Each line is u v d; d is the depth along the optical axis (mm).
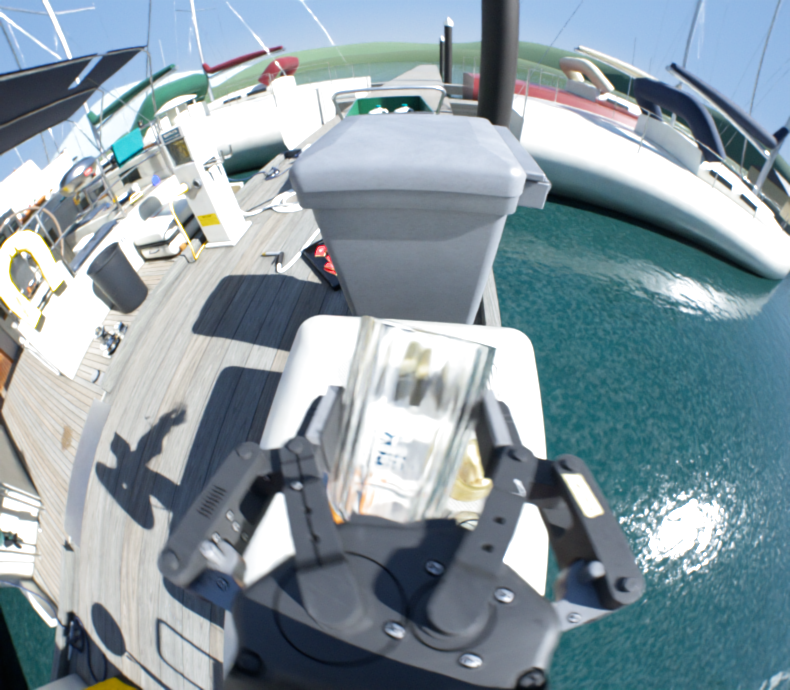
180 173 1344
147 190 1923
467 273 674
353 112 1902
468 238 583
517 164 434
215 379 1206
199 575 51
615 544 51
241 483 78
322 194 514
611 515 60
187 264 1779
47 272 872
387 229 592
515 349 522
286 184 2401
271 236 1859
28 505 481
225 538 68
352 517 72
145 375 1231
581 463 81
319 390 479
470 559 54
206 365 1253
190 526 60
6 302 534
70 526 636
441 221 556
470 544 57
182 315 1470
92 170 891
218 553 57
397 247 633
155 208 1891
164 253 1783
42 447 881
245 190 2322
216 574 54
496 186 452
